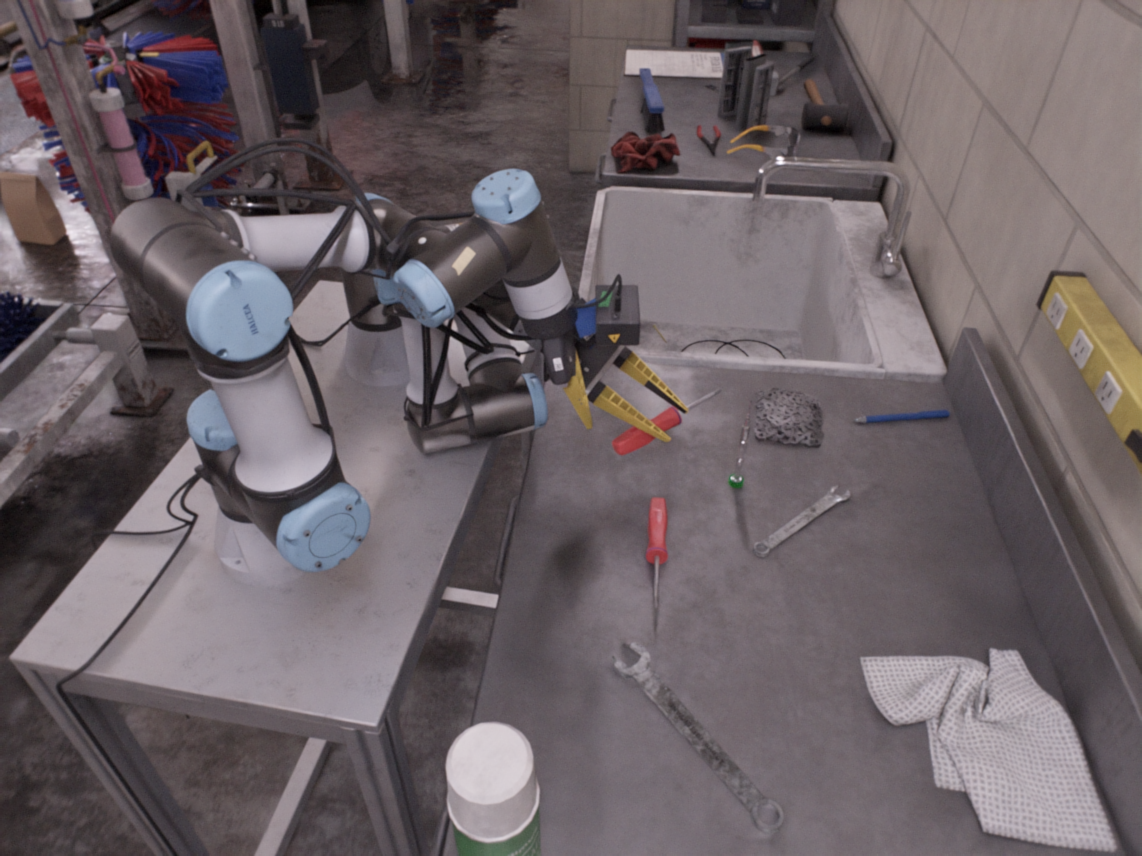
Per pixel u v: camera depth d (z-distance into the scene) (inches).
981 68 51.24
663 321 79.22
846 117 78.17
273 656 33.67
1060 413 38.67
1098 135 37.14
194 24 229.16
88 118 91.84
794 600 37.20
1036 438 40.79
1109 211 35.80
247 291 23.73
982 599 37.37
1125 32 35.58
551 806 30.03
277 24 130.79
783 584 37.88
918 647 35.39
